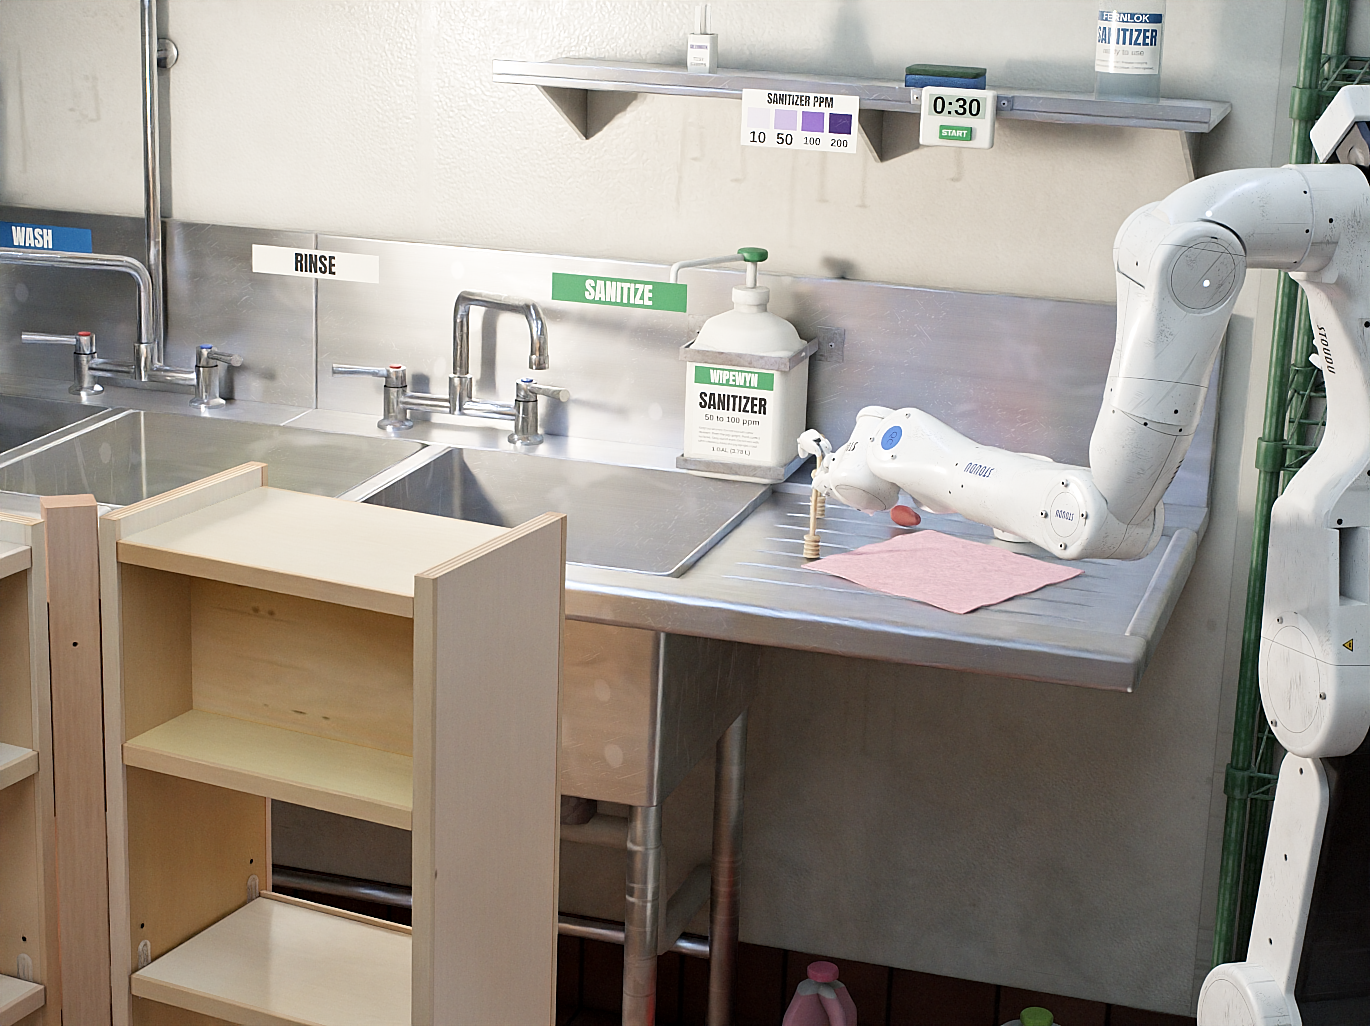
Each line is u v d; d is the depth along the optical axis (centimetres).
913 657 290.3
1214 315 240.7
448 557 226.2
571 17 355.7
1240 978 266.6
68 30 379.7
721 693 335.8
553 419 368.5
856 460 279.2
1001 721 361.9
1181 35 331.3
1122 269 245.9
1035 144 340.5
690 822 380.6
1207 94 332.2
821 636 293.1
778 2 346.3
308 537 230.7
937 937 373.0
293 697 236.5
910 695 365.1
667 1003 388.8
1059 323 342.8
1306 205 240.9
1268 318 336.6
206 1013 235.6
